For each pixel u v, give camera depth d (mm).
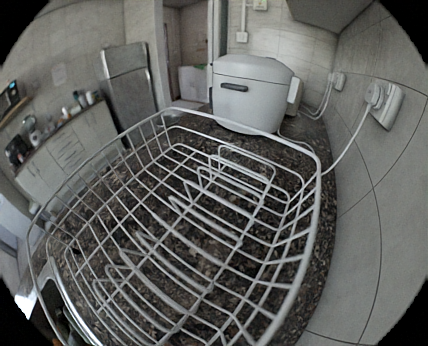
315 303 109
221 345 82
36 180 586
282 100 309
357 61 175
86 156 1203
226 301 138
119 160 338
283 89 282
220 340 89
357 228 134
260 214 239
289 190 275
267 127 367
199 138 401
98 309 88
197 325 108
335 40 323
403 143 56
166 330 56
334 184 282
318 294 120
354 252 112
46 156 679
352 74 234
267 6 380
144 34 944
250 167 321
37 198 608
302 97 768
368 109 126
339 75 316
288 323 96
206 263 181
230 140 395
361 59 146
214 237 190
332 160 351
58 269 103
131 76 1146
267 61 243
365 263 75
